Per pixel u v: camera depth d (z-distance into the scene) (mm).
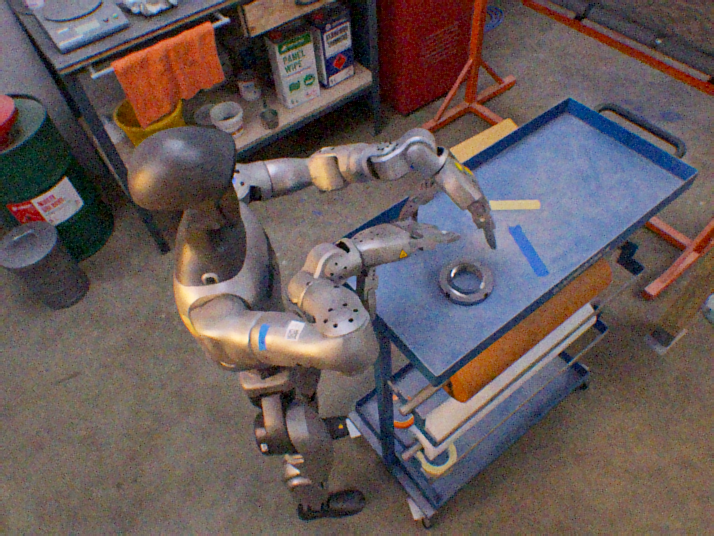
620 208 1044
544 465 1648
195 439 1776
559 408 1753
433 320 923
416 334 909
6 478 1739
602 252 960
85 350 2013
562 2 2101
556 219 1039
